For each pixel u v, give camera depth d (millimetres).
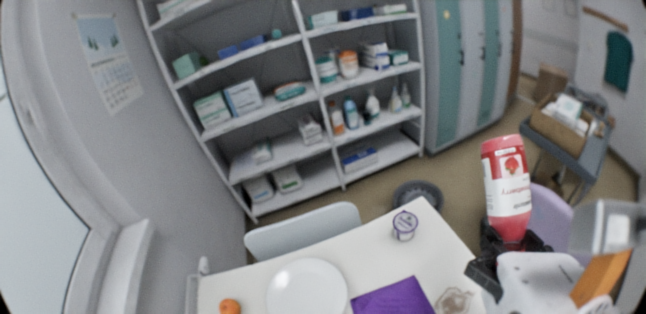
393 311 361
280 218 1612
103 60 452
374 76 1244
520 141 159
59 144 293
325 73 1212
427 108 1528
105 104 463
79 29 293
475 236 1048
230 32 1201
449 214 1249
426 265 436
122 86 572
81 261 252
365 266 483
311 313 403
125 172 515
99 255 333
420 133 1645
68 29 239
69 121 290
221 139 1541
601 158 305
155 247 530
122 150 526
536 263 86
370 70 1351
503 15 1133
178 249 652
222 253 983
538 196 387
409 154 1707
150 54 825
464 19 1084
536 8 1699
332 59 1193
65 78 266
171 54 1092
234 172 1411
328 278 472
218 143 1587
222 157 1586
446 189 1425
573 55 1397
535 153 1342
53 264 149
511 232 149
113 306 247
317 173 1780
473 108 1555
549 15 1518
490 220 176
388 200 1508
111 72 503
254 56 1340
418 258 458
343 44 1475
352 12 1055
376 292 410
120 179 480
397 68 1278
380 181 1687
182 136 1033
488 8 1071
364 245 535
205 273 682
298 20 953
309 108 1674
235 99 1146
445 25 1080
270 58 1382
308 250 562
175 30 1010
